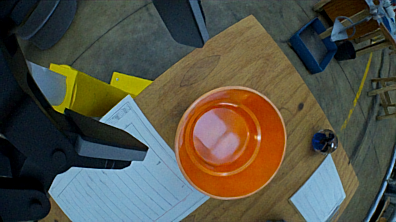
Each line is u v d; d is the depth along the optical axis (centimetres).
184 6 5.5
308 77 152.2
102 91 42.9
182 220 27.5
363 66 209.8
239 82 36.7
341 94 172.4
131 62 95.0
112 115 25.4
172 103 30.8
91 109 36.7
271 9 146.5
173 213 27.0
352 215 172.7
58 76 21.2
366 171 190.4
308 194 40.4
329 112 159.4
